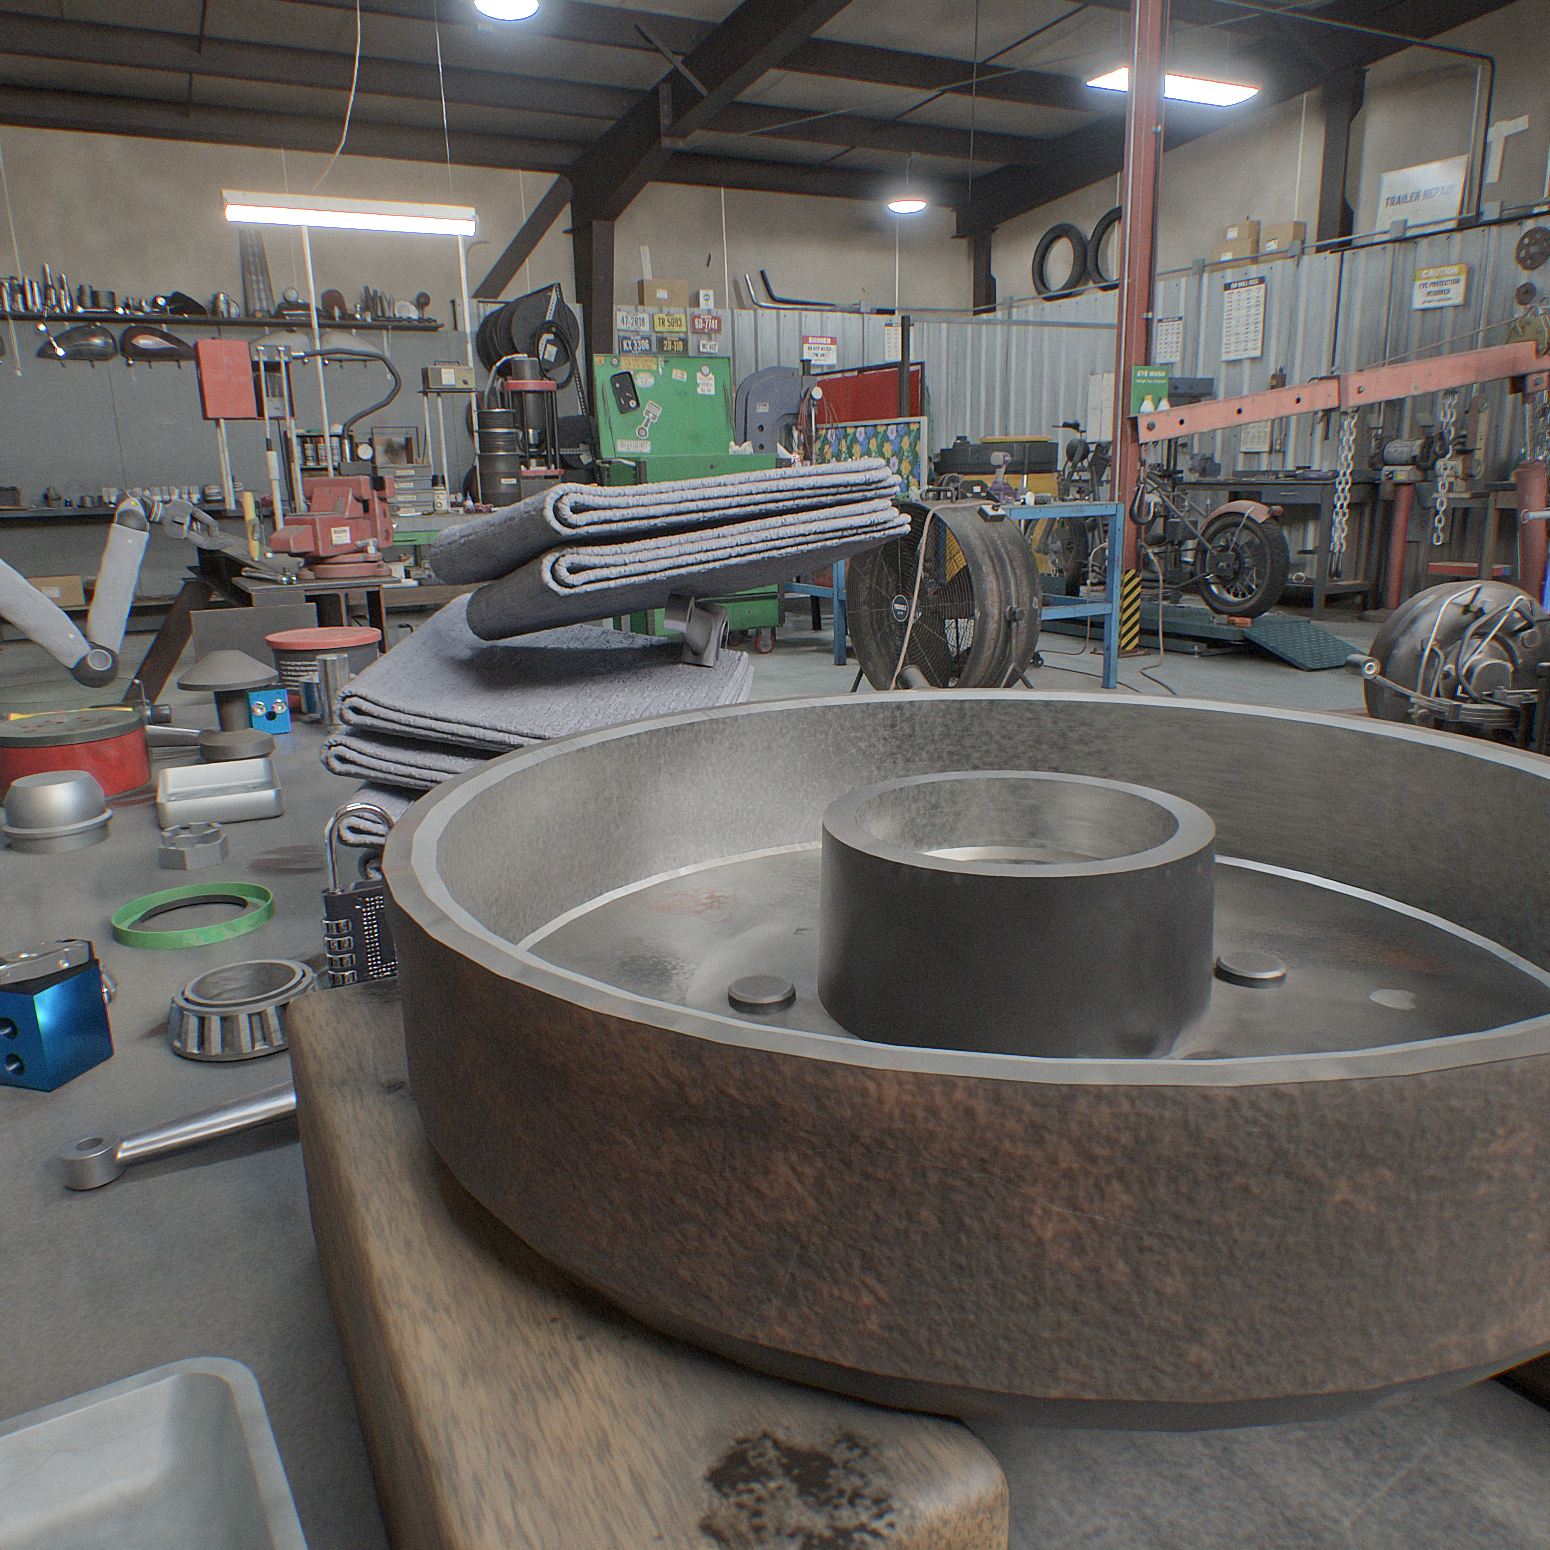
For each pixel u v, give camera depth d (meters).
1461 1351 0.201
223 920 0.711
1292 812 0.443
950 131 10.461
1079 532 8.132
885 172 11.538
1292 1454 0.323
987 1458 0.210
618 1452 0.212
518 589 0.627
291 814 0.953
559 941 0.402
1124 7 7.796
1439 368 3.893
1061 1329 0.195
